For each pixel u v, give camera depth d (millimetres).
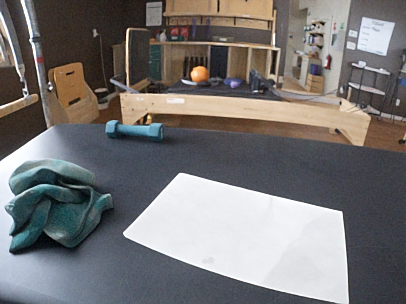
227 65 3488
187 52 3682
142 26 3518
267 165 567
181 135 706
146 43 2148
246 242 352
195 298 267
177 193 456
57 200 369
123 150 609
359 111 1985
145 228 369
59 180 378
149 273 296
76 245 322
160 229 370
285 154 623
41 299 233
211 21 3383
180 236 359
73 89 2352
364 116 1837
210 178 509
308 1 5203
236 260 321
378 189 484
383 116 3754
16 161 535
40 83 727
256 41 3489
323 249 334
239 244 348
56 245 315
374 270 288
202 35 3534
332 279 283
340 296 256
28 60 1731
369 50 3171
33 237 298
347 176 534
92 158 565
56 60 2136
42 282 253
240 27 3400
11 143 1691
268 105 1908
